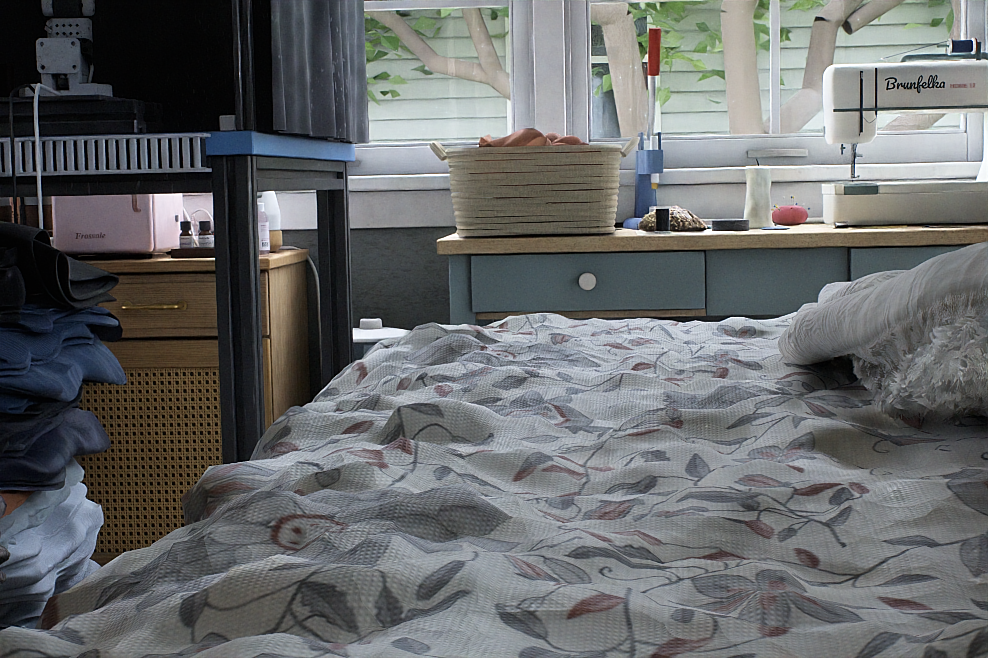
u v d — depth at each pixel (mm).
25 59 2595
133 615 586
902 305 827
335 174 2491
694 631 501
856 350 919
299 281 3181
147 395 2920
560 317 1510
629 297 2731
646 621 508
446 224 3234
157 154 1857
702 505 704
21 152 1873
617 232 2903
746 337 1489
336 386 1339
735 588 567
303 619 522
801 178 3157
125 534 2947
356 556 596
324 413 1061
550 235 2819
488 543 645
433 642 478
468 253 2733
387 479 738
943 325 775
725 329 1502
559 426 976
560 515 722
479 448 891
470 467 794
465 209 2752
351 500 694
